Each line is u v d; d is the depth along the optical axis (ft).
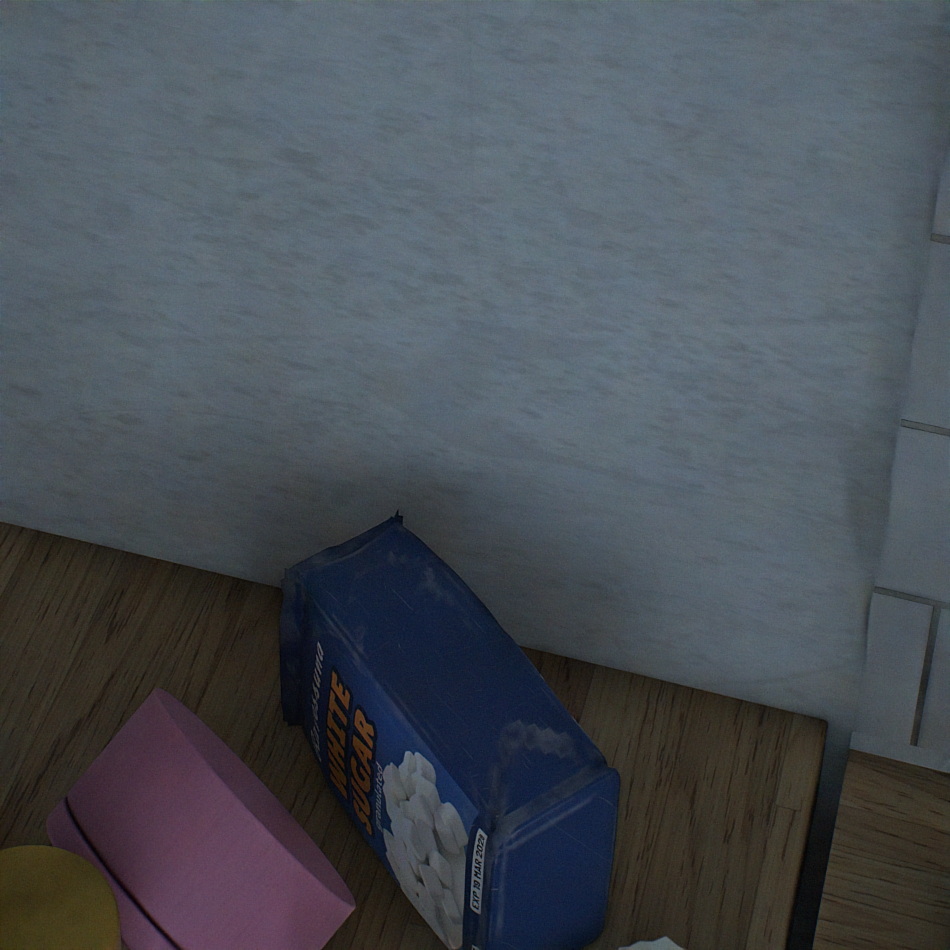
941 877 3.263
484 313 3.212
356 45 3.038
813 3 2.842
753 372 3.150
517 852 2.932
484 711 3.022
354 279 3.239
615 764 3.375
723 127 2.963
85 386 3.471
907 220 2.967
